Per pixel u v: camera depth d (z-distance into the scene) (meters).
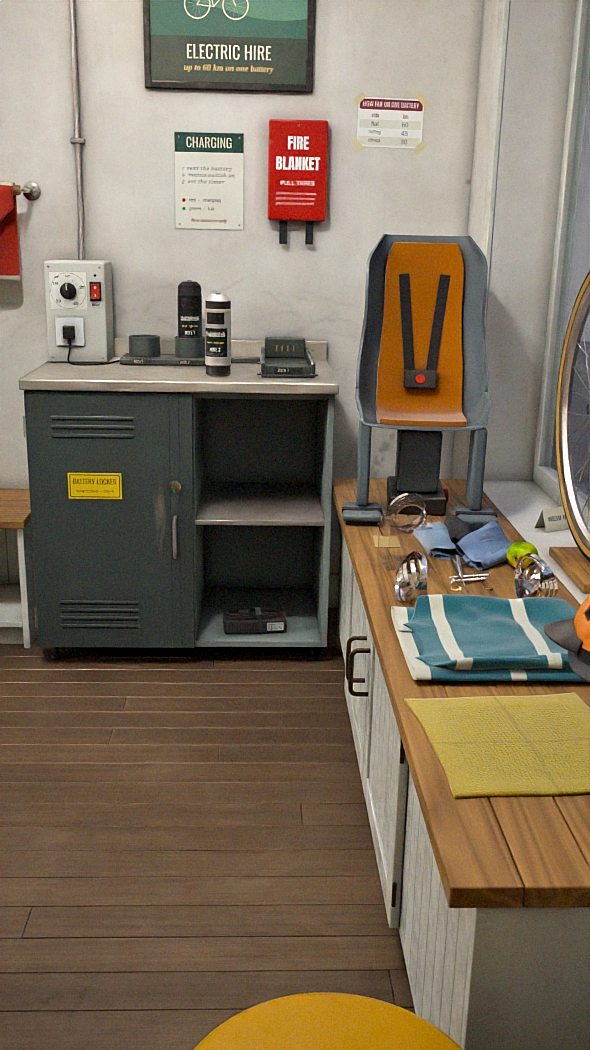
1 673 2.892
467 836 1.220
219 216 3.057
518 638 1.772
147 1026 1.629
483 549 2.227
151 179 3.023
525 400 2.905
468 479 2.567
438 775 1.356
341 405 3.245
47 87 2.938
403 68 2.956
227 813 2.225
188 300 2.963
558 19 2.612
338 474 3.312
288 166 2.985
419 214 3.079
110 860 2.052
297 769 2.412
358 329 3.175
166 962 1.772
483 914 1.151
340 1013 1.143
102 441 2.746
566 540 2.409
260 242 3.087
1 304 3.115
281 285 3.127
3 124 2.963
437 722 1.491
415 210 3.075
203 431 3.232
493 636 1.777
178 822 2.187
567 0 2.599
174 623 2.911
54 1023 1.632
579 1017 1.199
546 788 1.320
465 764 1.375
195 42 2.903
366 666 2.114
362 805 2.267
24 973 1.739
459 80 2.971
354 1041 1.104
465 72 2.965
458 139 3.019
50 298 2.954
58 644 2.918
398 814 1.666
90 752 2.470
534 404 2.910
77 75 2.915
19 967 1.753
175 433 2.747
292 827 2.178
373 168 3.035
